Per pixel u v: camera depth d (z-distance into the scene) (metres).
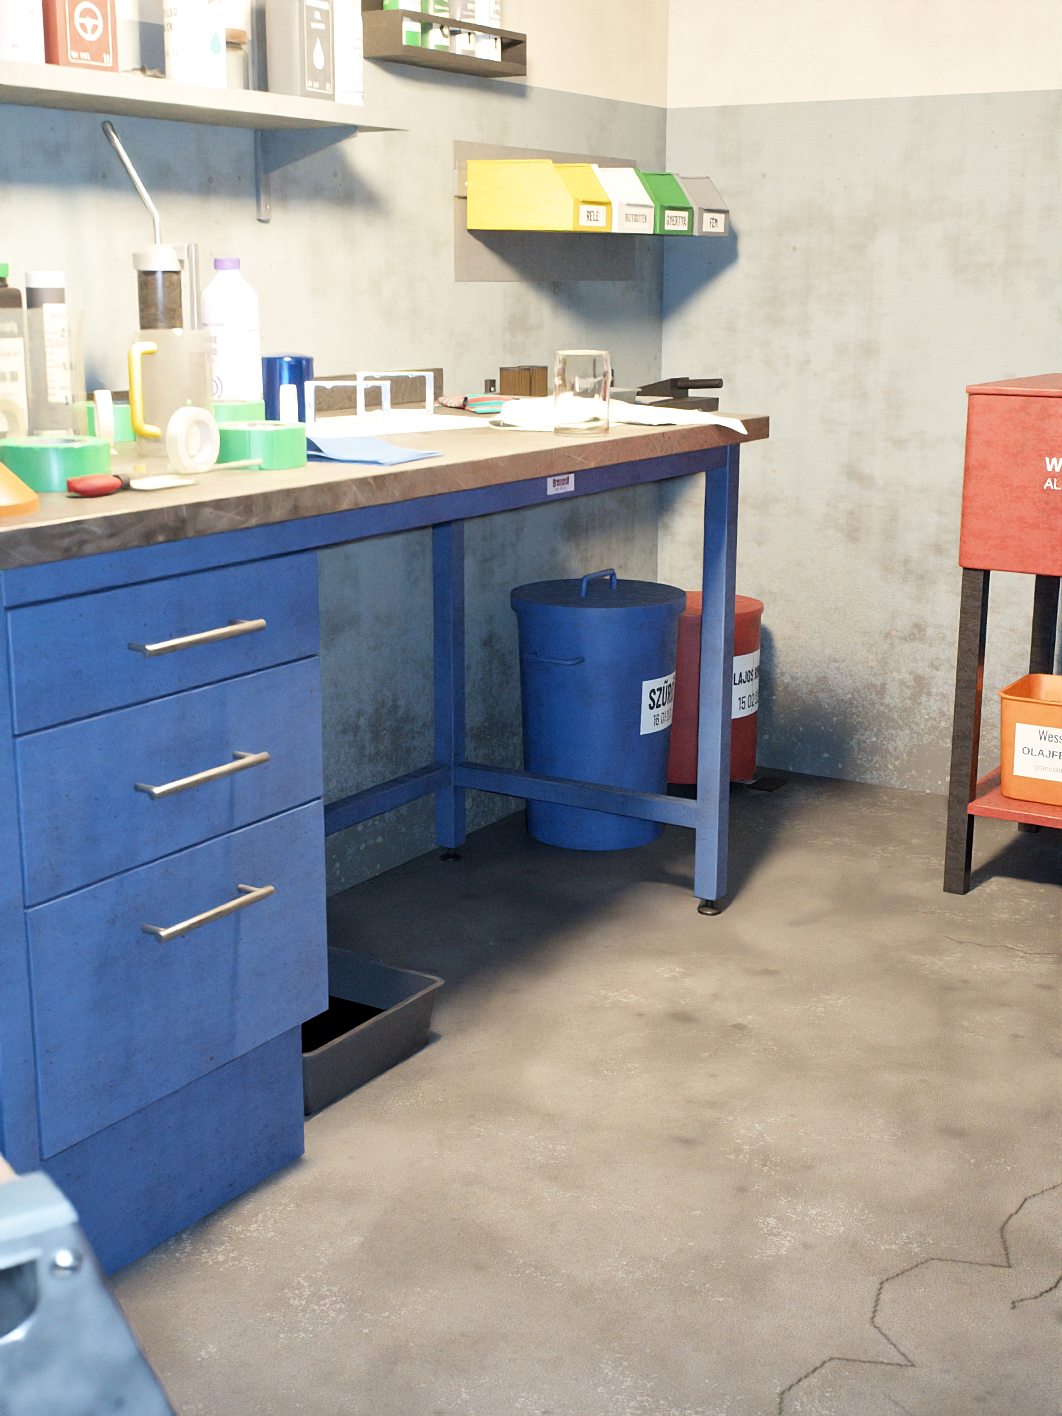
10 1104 1.863
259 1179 2.325
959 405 3.875
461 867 3.563
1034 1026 2.819
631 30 3.920
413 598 3.501
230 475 2.158
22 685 1.807
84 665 1.876
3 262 2.548
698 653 3.914
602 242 3.928
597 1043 2.750
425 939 3.177
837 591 4.110
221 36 2.606
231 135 2.906
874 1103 2.555
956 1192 2.308
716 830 3.254
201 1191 2.229
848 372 3.993
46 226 2.606
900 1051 2.726
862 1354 1.960
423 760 3.602
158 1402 0.770
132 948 1.993
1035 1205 2.276
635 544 4.236
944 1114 2.522
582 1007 2.885
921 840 3.744
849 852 3.665
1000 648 3.934
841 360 3.996
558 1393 1.890
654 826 3.719
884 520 4.016
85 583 1.861
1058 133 3.657
